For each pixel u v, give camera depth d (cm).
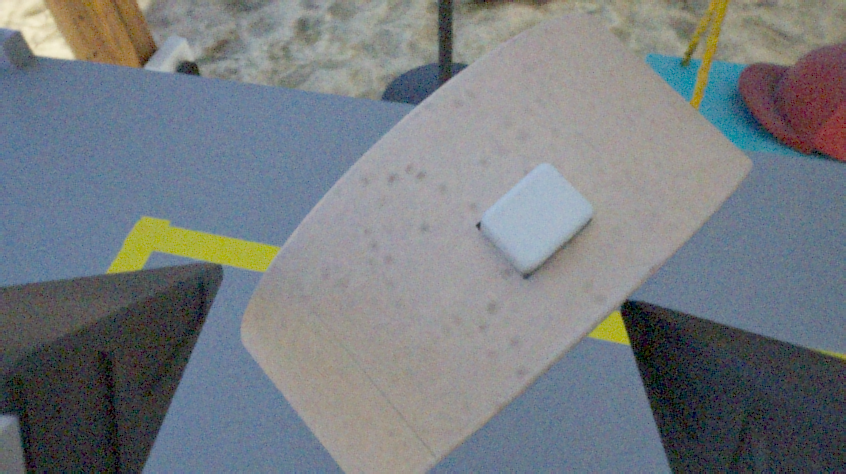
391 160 9.0
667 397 9.4
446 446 9.0
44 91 54.5
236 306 40.1
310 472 33.4
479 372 8.6
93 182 47.4
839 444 5.7
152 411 8.4
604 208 8.7
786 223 42.5
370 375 9.4
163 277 9.5
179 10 189.8
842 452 5.7
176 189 46.7
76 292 8.0
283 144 49.2
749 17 176.7
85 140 50.4
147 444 8.3
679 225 8.8
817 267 40.2
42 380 5.6
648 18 177.9
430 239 8.8
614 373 36.3
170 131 50.7
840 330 37.4
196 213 45.1
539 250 8.1
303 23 183.3
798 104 73.1
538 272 8.5
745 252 41.2
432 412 9.0
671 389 9.3
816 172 45.2
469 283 8.7
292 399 11.4
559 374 36.4
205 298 10.4
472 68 9.3
